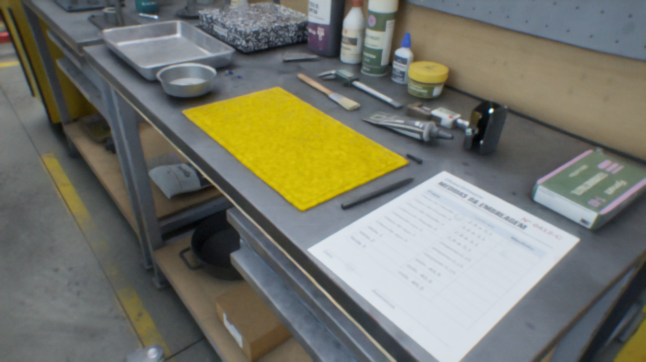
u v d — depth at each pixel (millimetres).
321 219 605
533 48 849
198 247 1532
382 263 539
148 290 1638
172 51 1147
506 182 698
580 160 704
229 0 1531
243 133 792
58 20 1337
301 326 689
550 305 497
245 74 1042
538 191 649
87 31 1262
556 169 736
